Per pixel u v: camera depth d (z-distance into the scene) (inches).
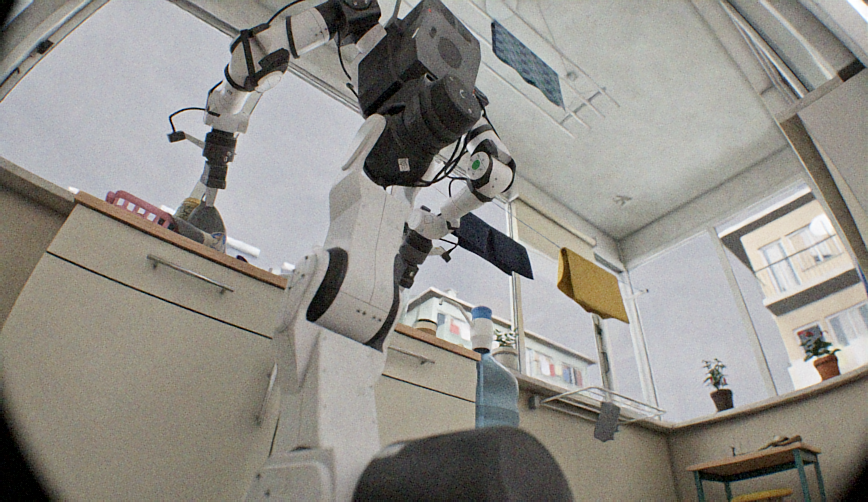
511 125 112.40
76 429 25.81
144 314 32.64
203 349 34.40
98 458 25.87
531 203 114.26
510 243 88.78
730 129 108.29
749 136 109.46
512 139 116.00
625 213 136.75
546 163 122.07
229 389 34.19
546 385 76.87
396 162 34.94
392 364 45.49
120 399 28.69
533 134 114.29
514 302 96.22
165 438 29.41
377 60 40.32
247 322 37.94
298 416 22.66
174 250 36.70
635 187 127.42
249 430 33.58
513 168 45.60
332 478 15.46
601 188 128.62
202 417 31.82
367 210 31.84
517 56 75.35
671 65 95.83
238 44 37.92
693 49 92.17
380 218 32.53
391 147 34.17
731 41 78.15
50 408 25.25
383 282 29.41
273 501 16.82
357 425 22.63
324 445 19.93
